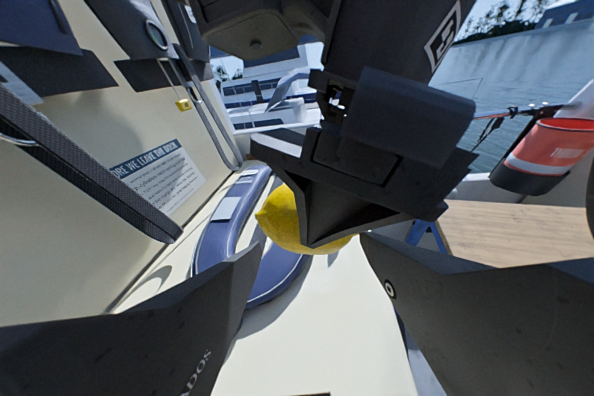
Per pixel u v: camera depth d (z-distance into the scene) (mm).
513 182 554
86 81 212
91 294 240
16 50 164
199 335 51
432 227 370
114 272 266
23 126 156
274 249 270
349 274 250
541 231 296
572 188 572
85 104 244
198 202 442
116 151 277
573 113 518
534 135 492
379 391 157
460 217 345
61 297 213
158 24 268
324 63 76
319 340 193
